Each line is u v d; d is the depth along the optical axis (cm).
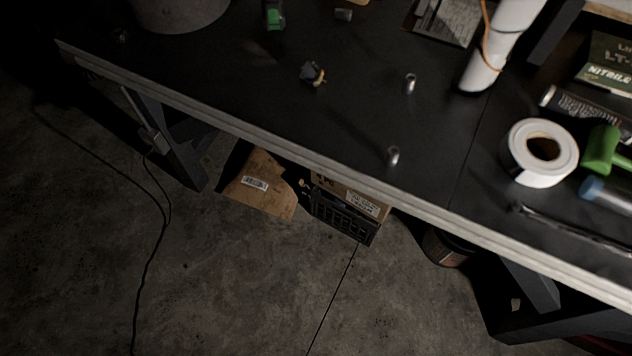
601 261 81.4
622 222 85.3
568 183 89.4
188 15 104.4
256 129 95.3
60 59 225.4
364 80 102.0
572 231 82.4
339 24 110.9
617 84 98.6
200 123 130.0
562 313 120.7
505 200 87.3
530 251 82.9
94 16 111.2
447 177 89.7
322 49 106.6
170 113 147.2
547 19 97.4
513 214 84.7
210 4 106.1
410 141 93.9
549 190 88.5
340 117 96.8
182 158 168.0
